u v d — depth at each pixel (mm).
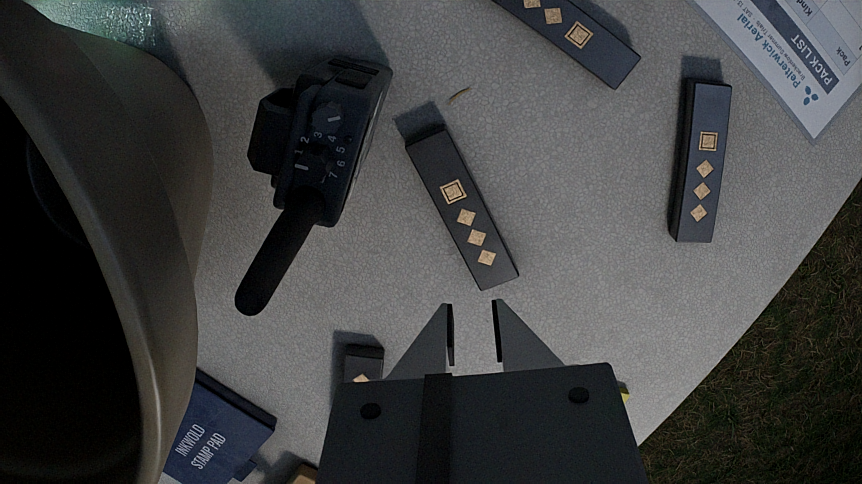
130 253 152
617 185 358
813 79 325
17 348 293
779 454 1424
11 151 327
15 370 283
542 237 372
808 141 342
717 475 1445
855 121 335
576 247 375
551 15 306
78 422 261
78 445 248
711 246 373
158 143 215
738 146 346
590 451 156
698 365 411
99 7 313
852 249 1173
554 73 332
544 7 304
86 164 141
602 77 319
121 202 154
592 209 365
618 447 155
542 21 307
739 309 392
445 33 324
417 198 363
